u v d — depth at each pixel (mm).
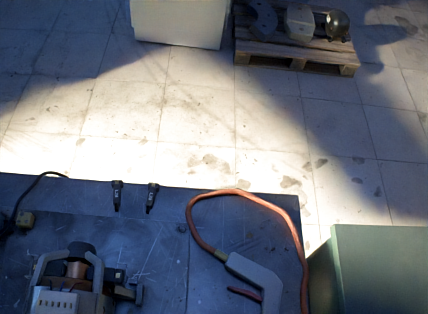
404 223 1687
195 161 1740
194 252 627
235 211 681
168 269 593
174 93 1961
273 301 573
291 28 2132
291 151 1842
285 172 1768
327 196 1721
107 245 602
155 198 675
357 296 569
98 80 1951
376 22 2629
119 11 2310
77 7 2292
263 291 583
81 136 1738
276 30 2214
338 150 1885
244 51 2046
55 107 1815
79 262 503
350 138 1942
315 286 704
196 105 1933
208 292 592
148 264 593
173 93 1961
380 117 2062
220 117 1907
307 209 1669
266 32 2071
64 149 1685
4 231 569
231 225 664
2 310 518
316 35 2240
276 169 1771
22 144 1670
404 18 2733
